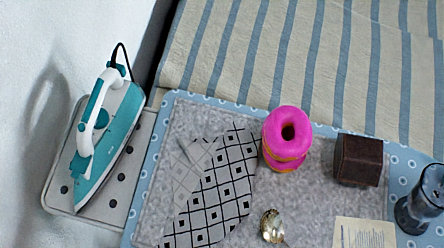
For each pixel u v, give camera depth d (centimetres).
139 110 101.0
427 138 136.6
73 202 94.6
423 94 143.4
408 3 164.4
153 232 89.1
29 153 93.5
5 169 85.7
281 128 87.0
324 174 94.3
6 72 81.0
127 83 97.7
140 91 100.1
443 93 143.5
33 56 88.9
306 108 140.9
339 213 90.6
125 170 97.8
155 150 97.4
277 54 150.5
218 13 158.4
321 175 94.2
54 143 103.8
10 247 92.2
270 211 87.6
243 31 154.9
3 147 83.9
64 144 100.7
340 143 89.8
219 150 95.5
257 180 93.8
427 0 164.7
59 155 99.3
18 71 84.6
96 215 93.4
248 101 142.7
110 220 92.9
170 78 146.1
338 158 89.8
